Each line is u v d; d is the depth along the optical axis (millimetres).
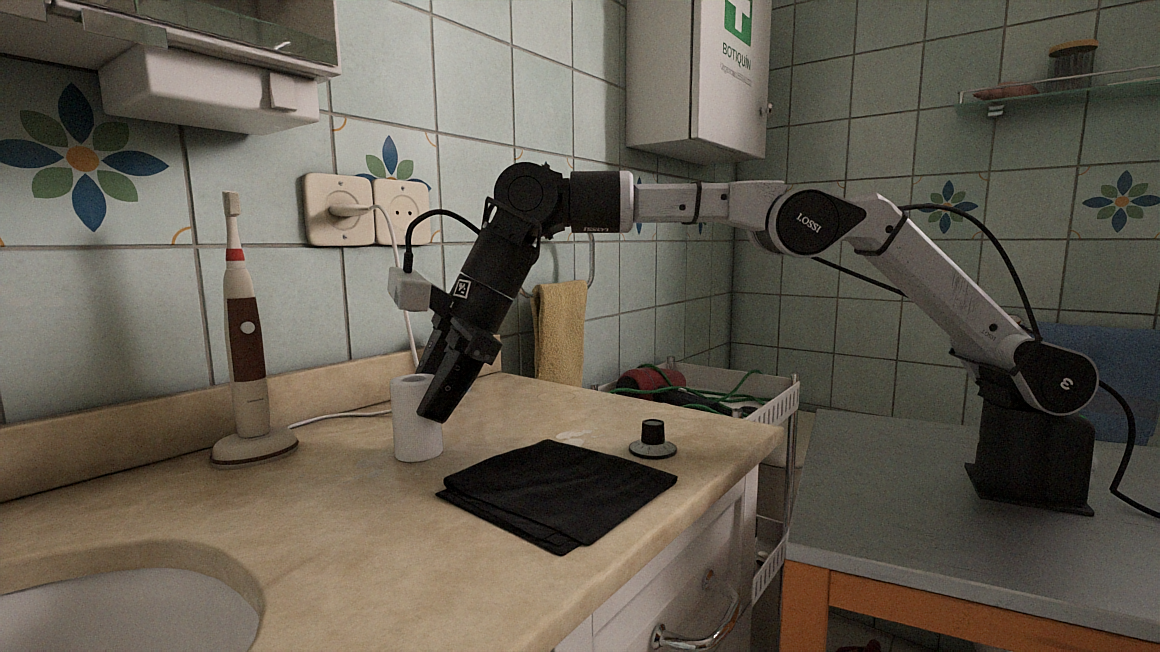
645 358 1271
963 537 482
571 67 975
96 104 479
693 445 560
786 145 1490
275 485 473
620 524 405
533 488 455
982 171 1249
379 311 715
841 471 619
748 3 1157
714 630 461
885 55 1328
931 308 542
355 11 654
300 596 325
